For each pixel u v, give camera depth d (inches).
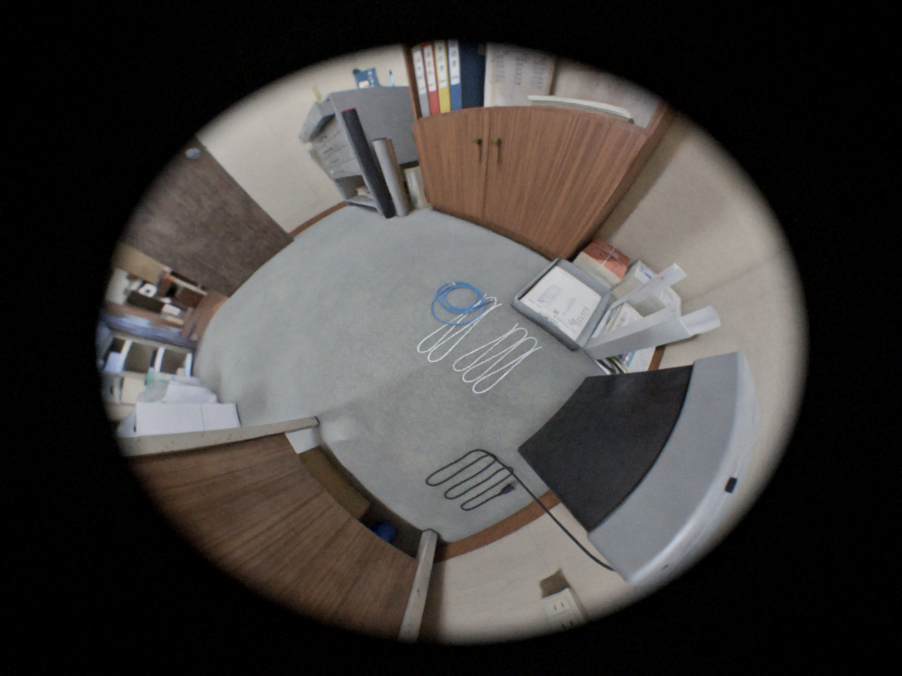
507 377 14.94
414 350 16.30
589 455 6.05
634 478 2.81
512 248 20.89
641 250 13.12
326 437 13.34
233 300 24.69
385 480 11.71
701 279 7.20
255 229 18.20
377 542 5.09
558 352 15.41
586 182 6.97
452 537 8.59
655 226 8.76
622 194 7.79
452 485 11.47
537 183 10.30
